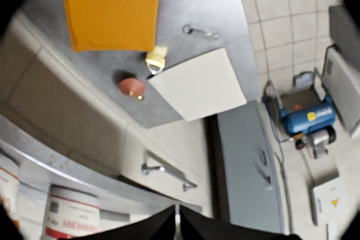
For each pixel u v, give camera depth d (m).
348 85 1.071
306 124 1.381
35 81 0.340
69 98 0.452
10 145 0.093
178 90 0.600
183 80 0.563
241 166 1.340
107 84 0.561
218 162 1.914
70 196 0.183
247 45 0.454
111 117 0.620
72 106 0.458
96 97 0.568
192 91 0.607
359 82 0.935
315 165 1.404
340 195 1.014
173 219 0.086
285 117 1.564
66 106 0.436
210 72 0.538
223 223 0.060
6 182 0.095
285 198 1.399
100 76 0.529
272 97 1.930
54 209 0.162
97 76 0.527
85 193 0.203
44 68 0.373
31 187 0.259
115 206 0.318
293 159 1.557
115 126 0.629
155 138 0.887
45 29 0.347
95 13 0.339
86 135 0.487
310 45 1.308
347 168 1.179
